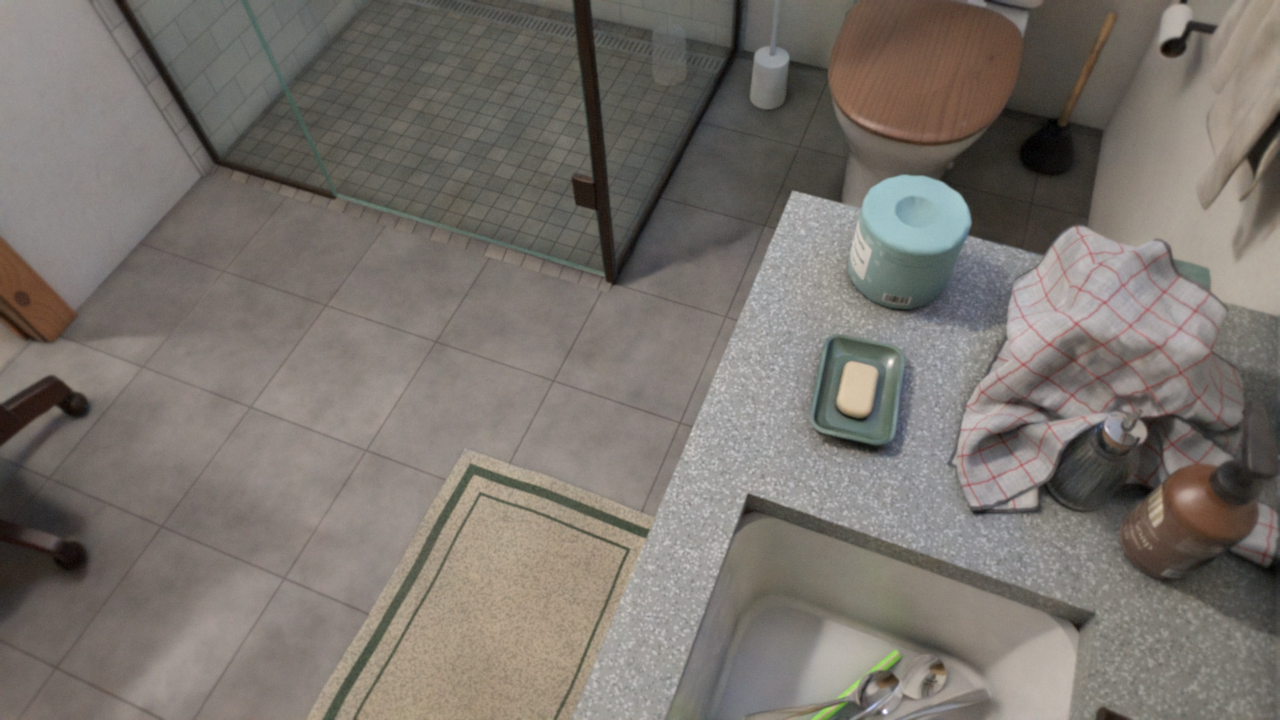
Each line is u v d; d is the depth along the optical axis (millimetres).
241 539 1751
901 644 920
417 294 2085
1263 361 900
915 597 865
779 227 1025
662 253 2130
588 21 1475
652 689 740
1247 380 889
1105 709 641
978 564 791
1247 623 754
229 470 1839
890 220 893
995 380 845
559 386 1927
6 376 1993
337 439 1872
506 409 1899
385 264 2141
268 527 1763
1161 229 1521
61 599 1694
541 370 1952
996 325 937
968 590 825
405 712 1550
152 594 1694
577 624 1626
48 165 1918
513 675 1580
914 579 846
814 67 2498
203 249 2189
